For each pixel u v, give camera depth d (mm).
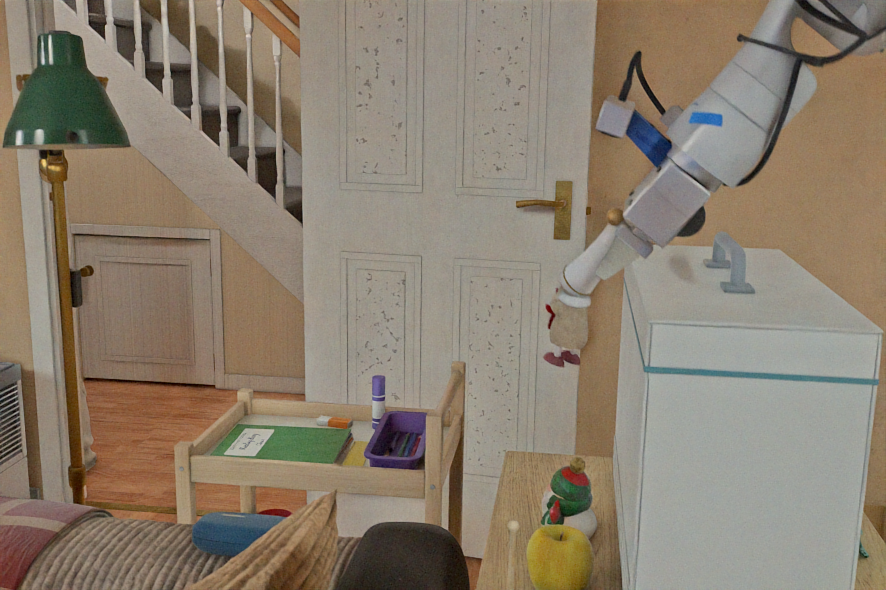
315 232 2584
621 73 2446
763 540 917
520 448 2564
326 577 1028
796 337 873
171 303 4105
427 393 2598
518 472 1403
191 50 3867
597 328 2591
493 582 1088
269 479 1464
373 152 2497
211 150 3936
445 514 2658
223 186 3960
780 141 2427
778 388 885
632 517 972
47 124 1037
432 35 2401
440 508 1434
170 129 3942
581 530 1168
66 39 1069
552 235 2428
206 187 3971
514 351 2512
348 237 2564
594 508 1287
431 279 2530
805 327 871
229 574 924
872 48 741
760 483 906
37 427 2895
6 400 2741
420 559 1163
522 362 2514
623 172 2497
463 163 2447
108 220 4064
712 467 910
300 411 1739
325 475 1449
